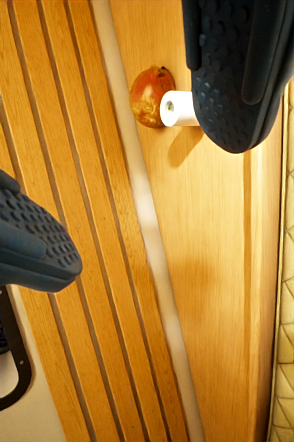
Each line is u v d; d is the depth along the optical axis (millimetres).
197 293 466
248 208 310
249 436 373
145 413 508
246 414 419
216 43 52
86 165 455
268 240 278
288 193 254
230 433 482
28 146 403
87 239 453
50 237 60
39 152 412
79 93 451
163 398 533
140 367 505
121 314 485
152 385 519
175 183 441
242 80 52
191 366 566
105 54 488
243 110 59
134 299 509
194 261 449
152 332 522
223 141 75
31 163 405
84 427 440
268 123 61
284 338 300
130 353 493
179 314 555
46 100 419
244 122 61
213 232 382
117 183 487
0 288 379
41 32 417
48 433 413
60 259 57
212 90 64
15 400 384
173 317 561
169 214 487
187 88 353
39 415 407
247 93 50
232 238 348
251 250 283
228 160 319
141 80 367
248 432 373
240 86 55
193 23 52
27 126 403
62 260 57
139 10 406
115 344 477
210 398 521
